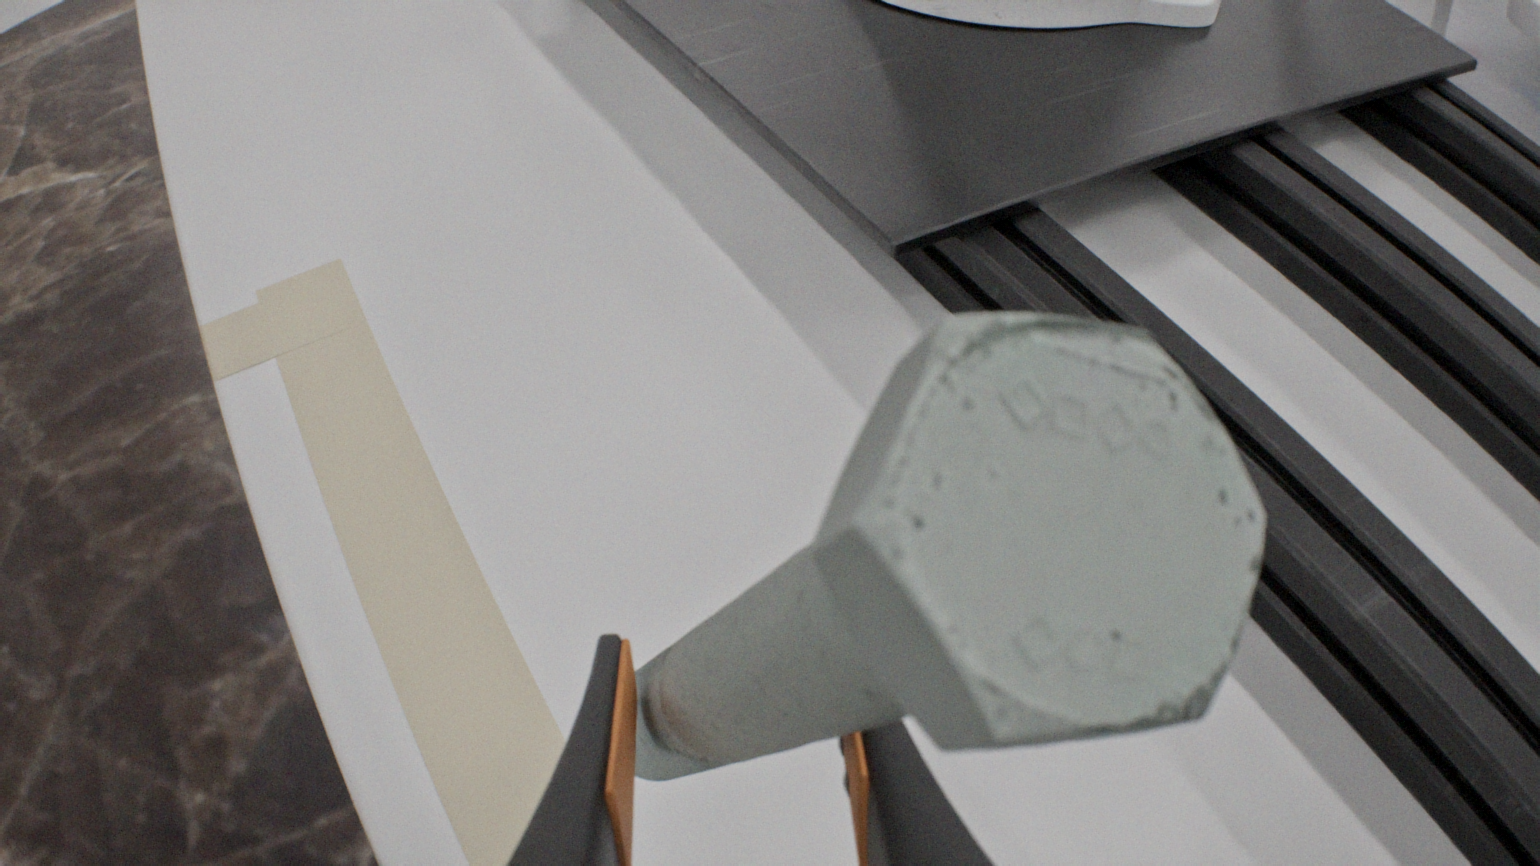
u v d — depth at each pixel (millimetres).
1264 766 261
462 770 262
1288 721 269
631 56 474
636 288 373
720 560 302
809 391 342
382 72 474
